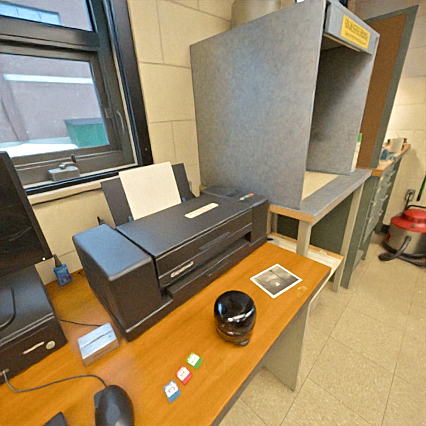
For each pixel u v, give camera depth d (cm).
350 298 154.9
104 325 53.8
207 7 91.8
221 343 51.0
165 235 58.7
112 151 99.4
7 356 44.4
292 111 69.9
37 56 75.8
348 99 105.4
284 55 66.1
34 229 51.8
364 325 135.4
